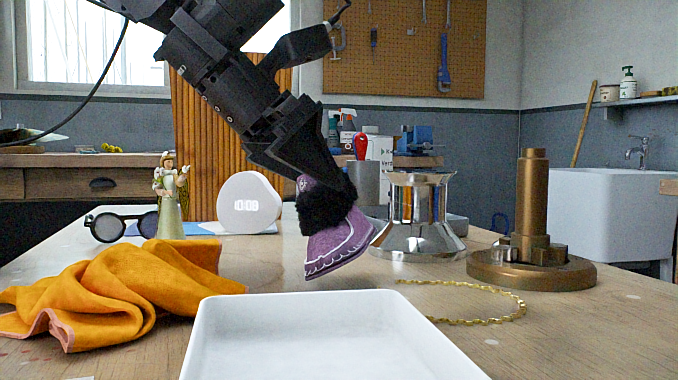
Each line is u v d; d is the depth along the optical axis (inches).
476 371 9.81
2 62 98.91
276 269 23.54
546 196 22.21
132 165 82.40
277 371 12.60
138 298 15.03
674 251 87.87
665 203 79.93
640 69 94.21
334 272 23.08
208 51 18.00
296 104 16.77
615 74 99.80
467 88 123.71
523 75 127.65
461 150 125.52
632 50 95.88
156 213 29.95
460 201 126.47
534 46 123.42
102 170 83.34
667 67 88.83
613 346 14.73
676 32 87.11
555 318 17.11
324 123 105.94
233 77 18.42
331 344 14.35
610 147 101.15
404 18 118.29
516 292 20.16
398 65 118.75
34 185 80.94
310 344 14.34
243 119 18.81
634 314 17.61
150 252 17.76
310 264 18.00
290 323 14.84
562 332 15.81
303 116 17.27
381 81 117.97
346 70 115.65
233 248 28.26
